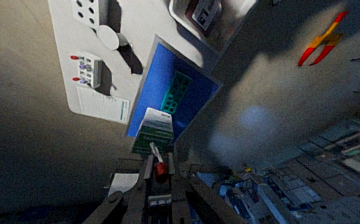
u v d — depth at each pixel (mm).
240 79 1375
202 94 366
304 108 2136
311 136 3353
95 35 354
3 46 788
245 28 989
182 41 411
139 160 2371
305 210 5487
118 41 306
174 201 59
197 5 321
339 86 1844
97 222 51
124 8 324
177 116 419
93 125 1465
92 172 2403
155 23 361
